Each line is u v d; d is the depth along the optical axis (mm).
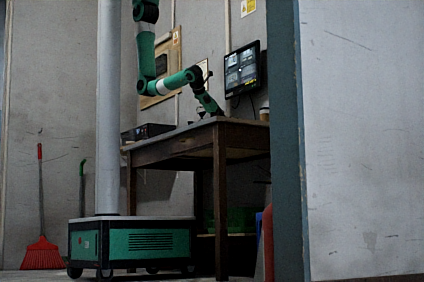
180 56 4138
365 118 1627
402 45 1763
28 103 4248
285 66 1547
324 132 1533
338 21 1623
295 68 1511
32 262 3915
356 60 1641
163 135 3085
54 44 4421
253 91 3376
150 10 3110
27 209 4137
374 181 1611
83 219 2811
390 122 1683
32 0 4376
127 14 4803
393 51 1736
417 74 1783
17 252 4058
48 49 4390
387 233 1610
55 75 4391
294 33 1526
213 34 3798
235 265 3405
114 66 2949
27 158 4188
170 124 4215
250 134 2790
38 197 4191
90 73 4549
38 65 4330
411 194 1688
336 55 1599
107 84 2921
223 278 2577
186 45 4096
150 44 3097
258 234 2549
